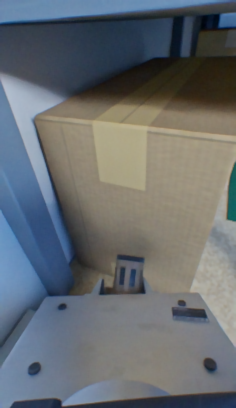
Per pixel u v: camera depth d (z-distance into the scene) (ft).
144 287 0.680
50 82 0.791
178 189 0.602
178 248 0.756
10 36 0.612
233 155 0.482
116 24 1.143
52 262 0.865
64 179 0.782
